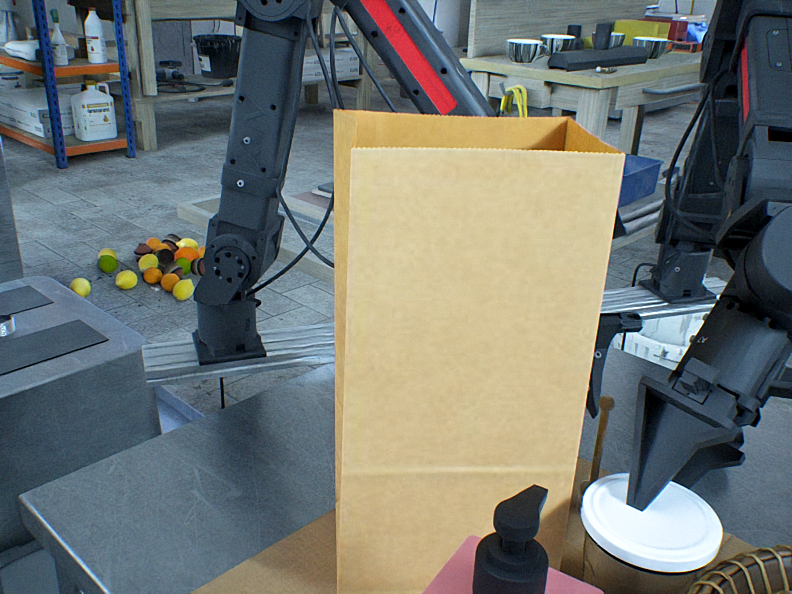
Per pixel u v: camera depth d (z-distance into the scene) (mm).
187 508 638
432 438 502
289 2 662
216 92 4434
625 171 2944
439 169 436
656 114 5719
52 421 1387
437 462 509
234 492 659
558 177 439
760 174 533
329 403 794
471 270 460
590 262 458
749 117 590
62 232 3028
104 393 1447
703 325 543
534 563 363
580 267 460
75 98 3903
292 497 656
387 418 494
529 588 358
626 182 2674
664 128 5259
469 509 525
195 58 5482
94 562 579
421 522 527
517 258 457
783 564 487
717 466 559
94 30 3806
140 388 1500
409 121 514
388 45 678
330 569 576
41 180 3660
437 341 476
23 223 3107
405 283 460
